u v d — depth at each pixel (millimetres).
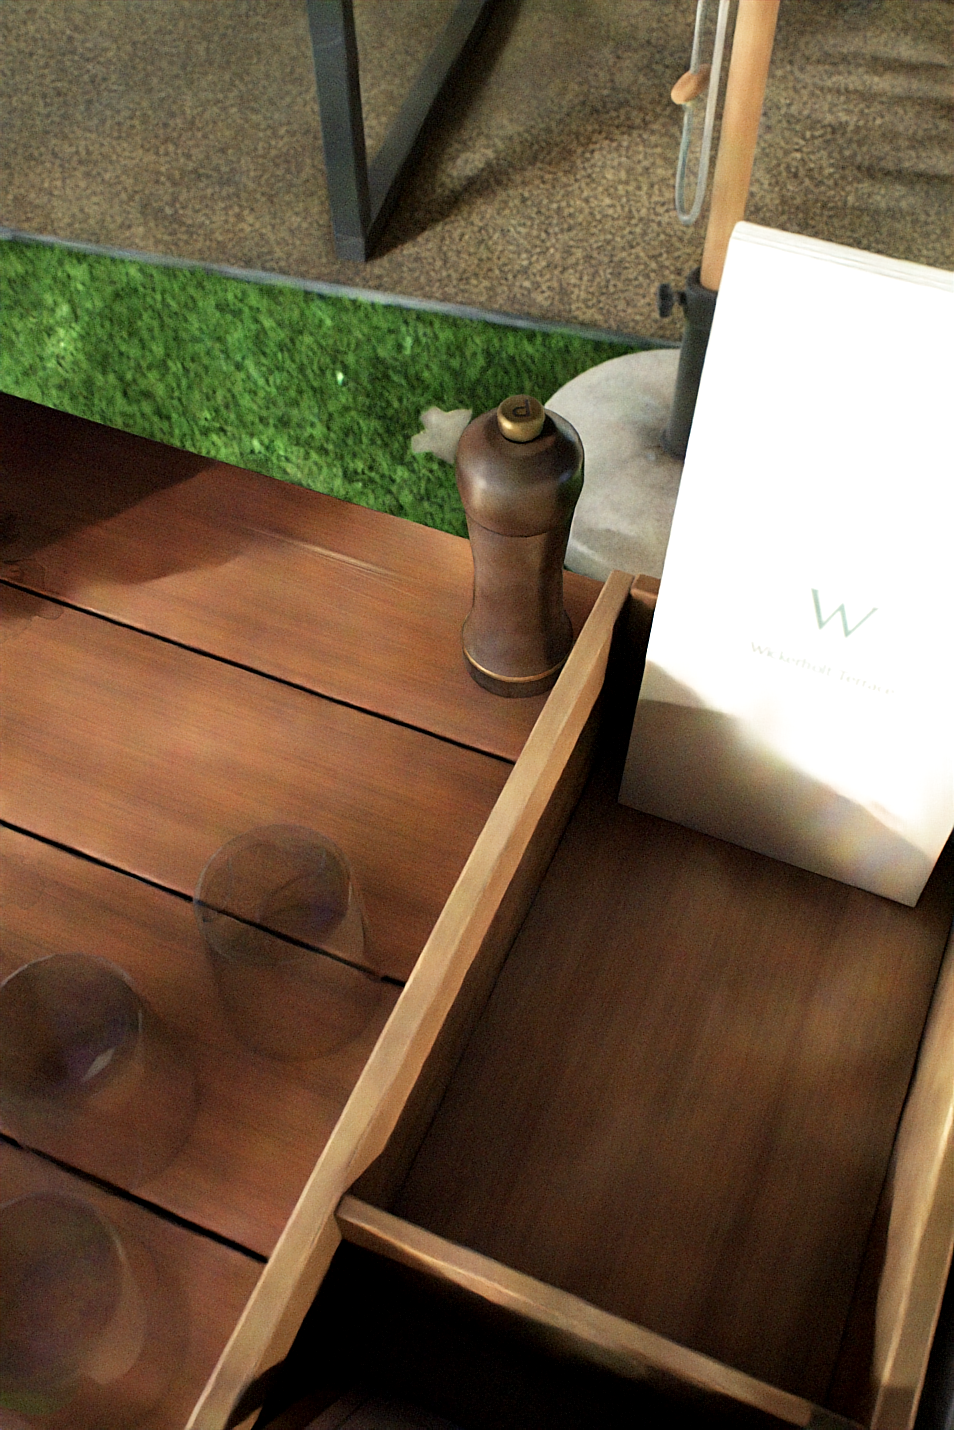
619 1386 505
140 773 714
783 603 565
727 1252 563
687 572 575
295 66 2477
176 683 747
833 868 654
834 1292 553
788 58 2471
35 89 2445
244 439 1949
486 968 598
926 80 2425
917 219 2200
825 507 528
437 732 728
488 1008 624
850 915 649
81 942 660
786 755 619
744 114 1393
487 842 551
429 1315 550
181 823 697
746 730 619
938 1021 582
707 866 664
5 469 842
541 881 661
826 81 2427
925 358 474
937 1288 453
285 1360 480
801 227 2192
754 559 557
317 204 2242
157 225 2216
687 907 652
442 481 1885
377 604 777
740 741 625
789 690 594
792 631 573
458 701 738
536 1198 576
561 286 2116
